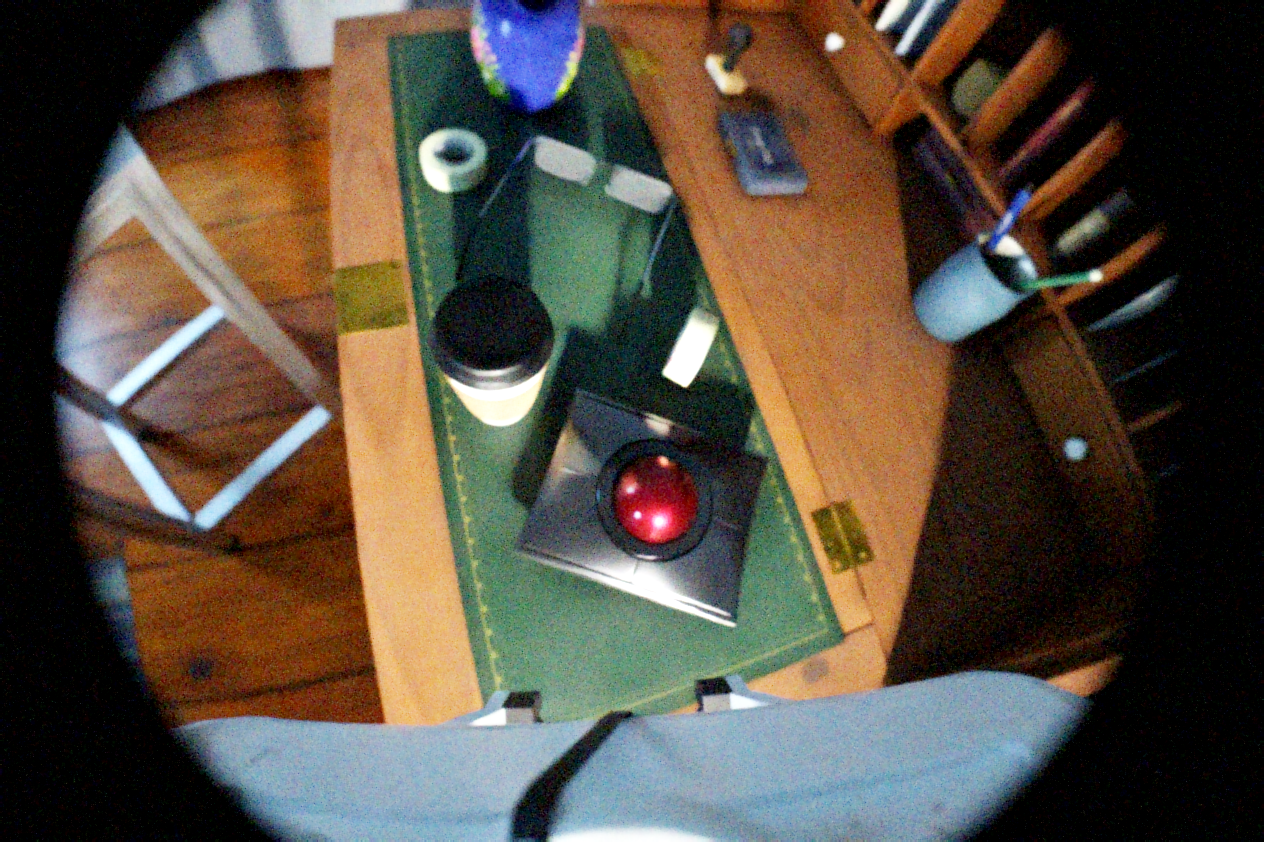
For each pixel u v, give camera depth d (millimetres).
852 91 563
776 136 489
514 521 323
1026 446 421
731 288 426
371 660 899
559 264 404
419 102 447
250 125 1320
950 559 366
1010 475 406
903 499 378
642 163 463
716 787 77
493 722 132
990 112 418
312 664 875
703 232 444
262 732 96
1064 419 404
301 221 1228
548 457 342
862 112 557
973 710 89
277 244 1191
